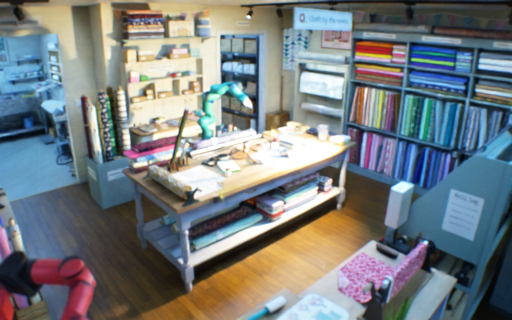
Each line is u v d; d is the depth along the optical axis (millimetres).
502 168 1826
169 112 5134
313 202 4011
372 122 5160
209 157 3623
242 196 3120
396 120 4820
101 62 4502
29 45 7147
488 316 2621
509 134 2725
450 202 2102
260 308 1666
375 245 2292
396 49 4568
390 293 1645
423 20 4411
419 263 1863
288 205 3762
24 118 7105
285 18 6230
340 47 5518
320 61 5514
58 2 3690
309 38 5916
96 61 4642
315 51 5920
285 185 3695
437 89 4292
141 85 4726
